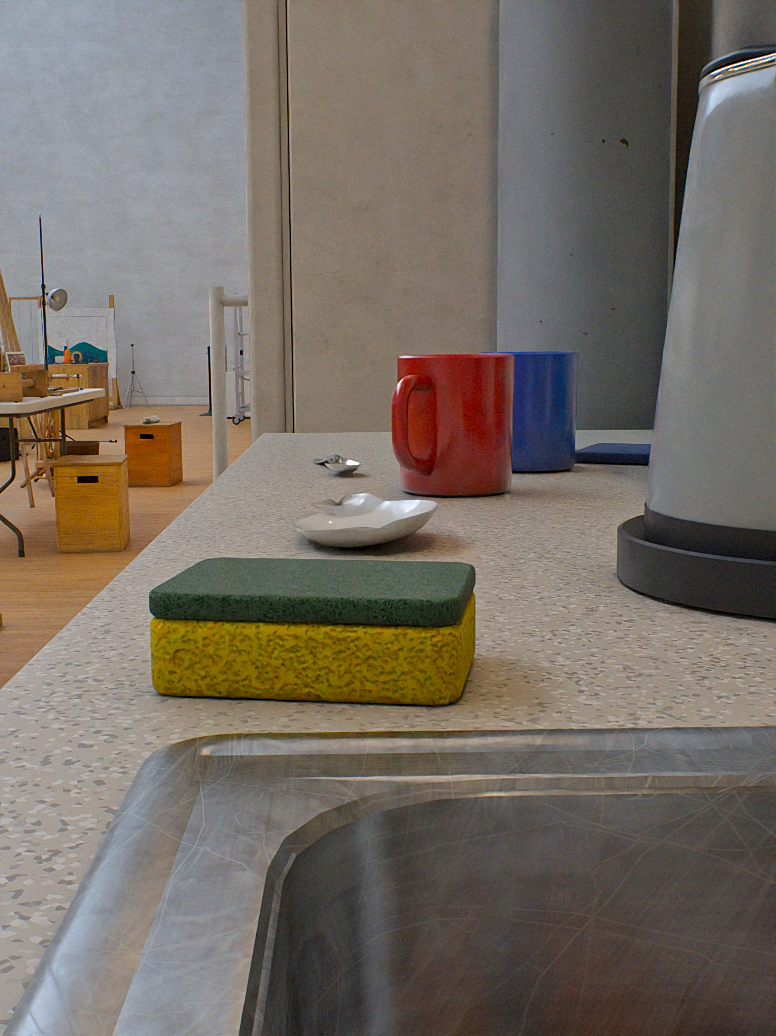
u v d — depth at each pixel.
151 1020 0.194
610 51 1.487
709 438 0.496
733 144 0.490
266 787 0.295
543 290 1.542
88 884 0.240
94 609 0.504
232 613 0.371
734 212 0.489
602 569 0.582
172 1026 0.192
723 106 0.497
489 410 0.843
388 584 0.384
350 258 1.816
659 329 1.576
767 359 0.477
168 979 0.206
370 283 1.821
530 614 0.488
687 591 0.493
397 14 1.771
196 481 9.197
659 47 1.518
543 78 1.510
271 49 1.775
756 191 0.481
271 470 1.039
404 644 0.364
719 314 0.494
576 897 0.299
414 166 1.800
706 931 0.301
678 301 0.523
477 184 1.805
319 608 0.366
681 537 0.511
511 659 0.420
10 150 19.558
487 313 1.830
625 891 0.300
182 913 0.230
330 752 0.319
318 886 0.272
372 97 1.786
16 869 0.256
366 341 1.833
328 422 1.848
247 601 0.369
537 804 0.298
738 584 0.476
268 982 0.212
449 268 1.820
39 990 0.200
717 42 1.768
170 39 19.373
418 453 0.852
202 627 0.373
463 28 1.775
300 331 1.829
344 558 0.617
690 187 0.521
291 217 1.808
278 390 1.841
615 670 0.405
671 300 0.536
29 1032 0.188
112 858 0.251
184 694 0.377
